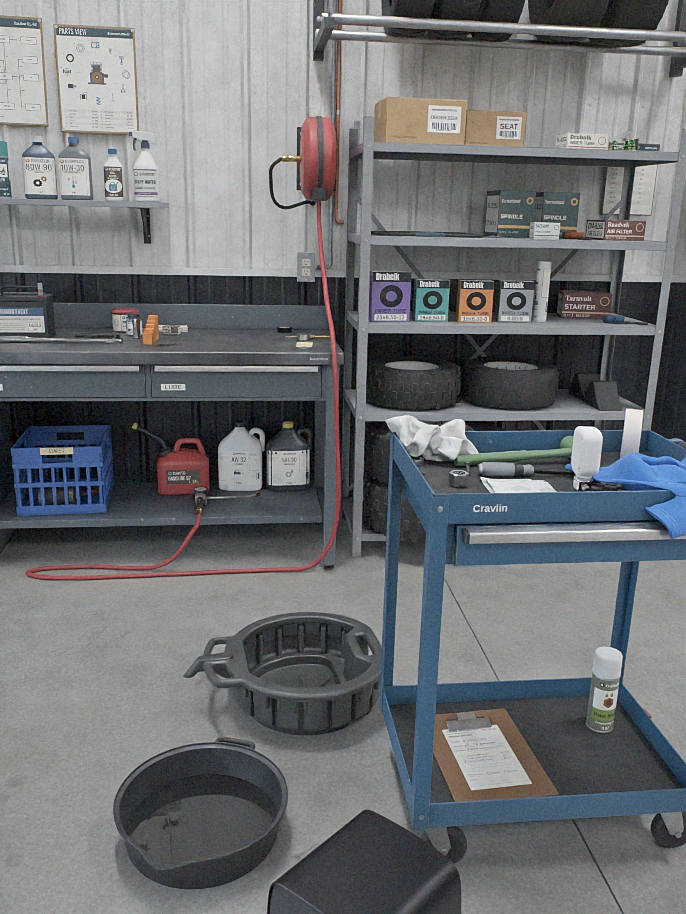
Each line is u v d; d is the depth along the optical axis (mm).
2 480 3270
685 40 2920
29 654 2525
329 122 2983
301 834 1822
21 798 1912
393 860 1428
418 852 1449
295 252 3378
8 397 2848
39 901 1630
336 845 1465
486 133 3081
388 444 3127
